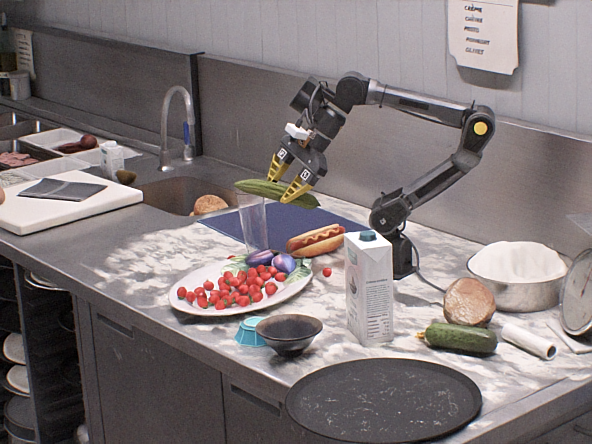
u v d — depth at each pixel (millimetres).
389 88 2676
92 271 2883
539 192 2764
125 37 3993
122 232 3134
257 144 3535
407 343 2435
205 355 2483
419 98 2662
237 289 2715
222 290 2635
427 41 2993
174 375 2642
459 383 2257
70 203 3277
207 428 2588
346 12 3193
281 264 2775
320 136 2703
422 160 3035
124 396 2841
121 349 2799
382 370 2325
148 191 3529
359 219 3148
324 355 2401
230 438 2527
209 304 2631
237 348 2450
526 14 2733
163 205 3567
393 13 3061
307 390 2262
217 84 3619
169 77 3797
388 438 2077
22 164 3890
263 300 2616
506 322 2506
